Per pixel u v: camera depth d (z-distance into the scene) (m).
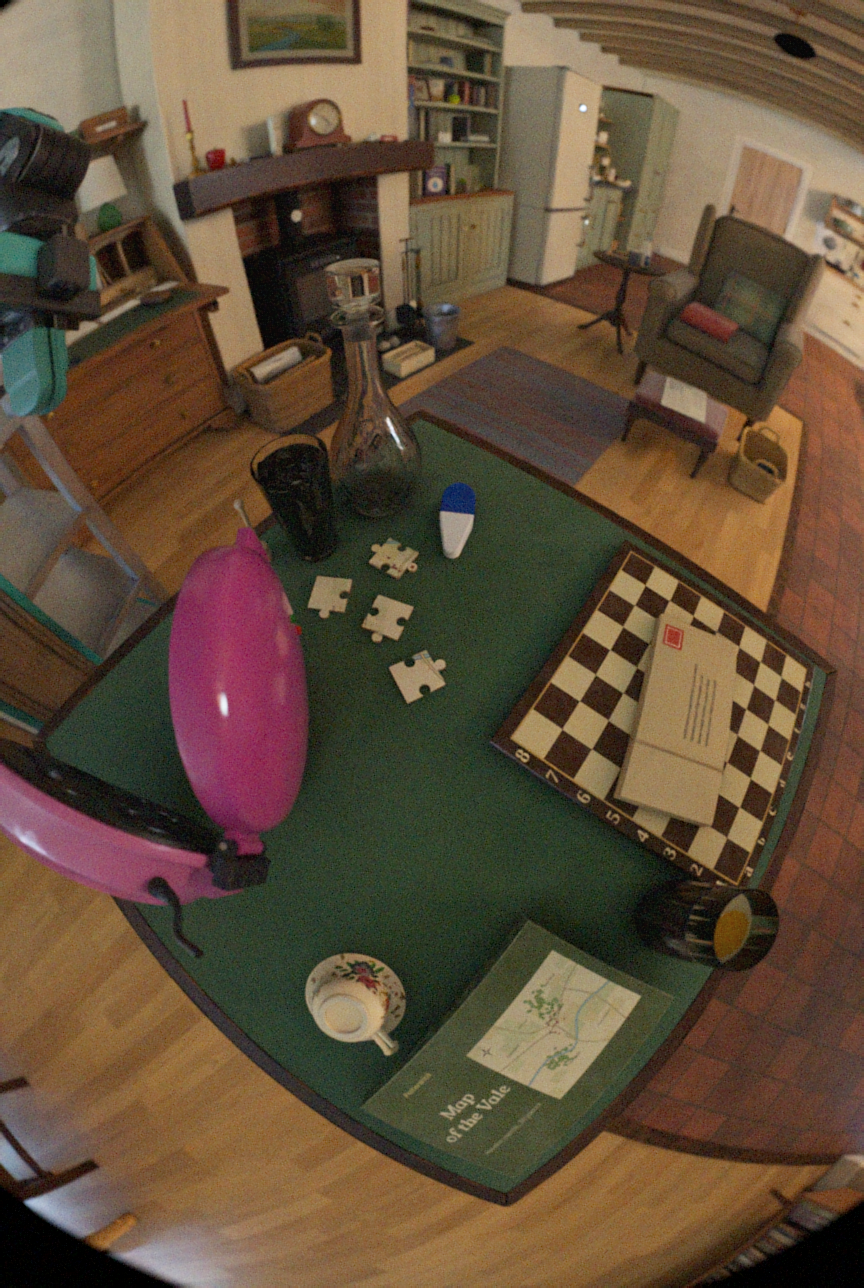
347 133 1.240
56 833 0.166
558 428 1.835
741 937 0.226
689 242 3.907
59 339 0.173
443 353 2.198
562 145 1.866
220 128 0.872
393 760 0.415
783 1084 0.455
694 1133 0.432
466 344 2.266
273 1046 0.250
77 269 0.151
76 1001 0.606
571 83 1.439
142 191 1.047
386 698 0.449
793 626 1.311
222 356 1.650
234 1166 0.380
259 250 1.710
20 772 0.171
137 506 1.592
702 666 0.439
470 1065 0.226
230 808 0.233
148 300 1.059
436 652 0.478
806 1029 0.558
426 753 0.419
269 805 0.262
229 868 0.224
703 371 1.755
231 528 1.513
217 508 1.570
